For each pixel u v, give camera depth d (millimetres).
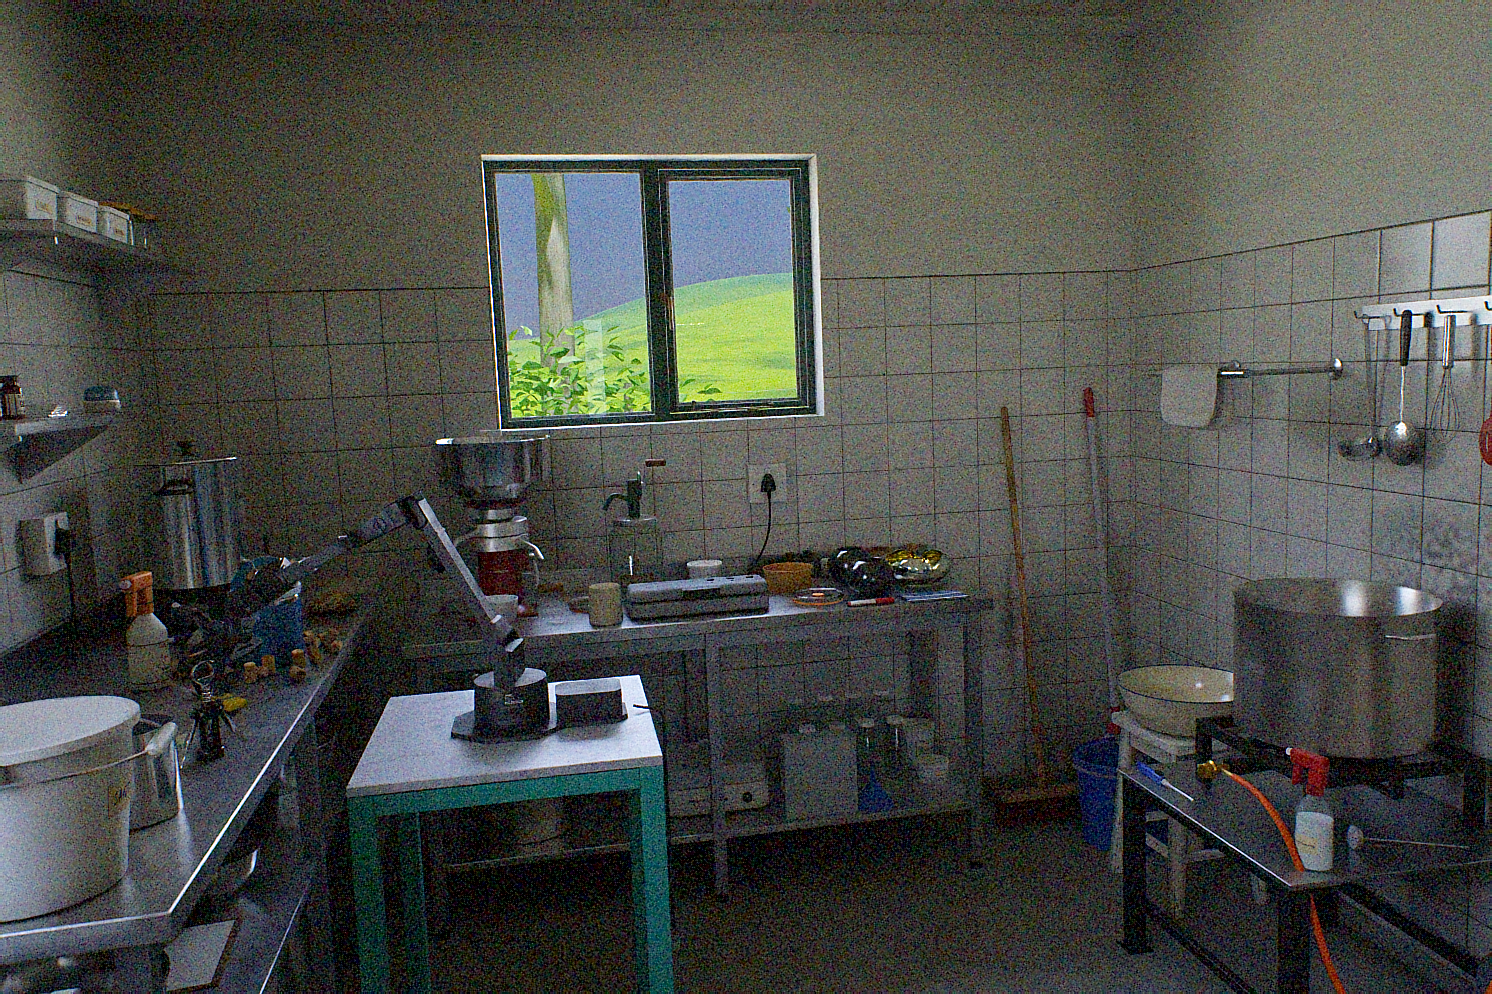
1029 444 3699
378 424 3291
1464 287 2418
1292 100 2908
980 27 3499
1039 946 2827
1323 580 2656
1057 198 3628
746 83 3394
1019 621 3761
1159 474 3607
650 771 1781
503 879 3311
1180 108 3387
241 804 1563
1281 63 2942
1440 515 2514
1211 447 3326
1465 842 2317
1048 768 3842
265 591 1942
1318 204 2835
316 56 3155
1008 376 3658
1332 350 2811
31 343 2467
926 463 3636
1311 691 2340
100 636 2616
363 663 3357
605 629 2933
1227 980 2415
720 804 3083
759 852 3419
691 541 3512
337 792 2575
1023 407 3681
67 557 2427
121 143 3085
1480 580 2422
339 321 3239
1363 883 2829
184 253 3144
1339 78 2743
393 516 1885
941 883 3177
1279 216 2979
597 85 3310
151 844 1439
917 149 3519
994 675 3765
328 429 3265
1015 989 2642
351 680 3356
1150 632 3720
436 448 3013
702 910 3074
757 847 3455
